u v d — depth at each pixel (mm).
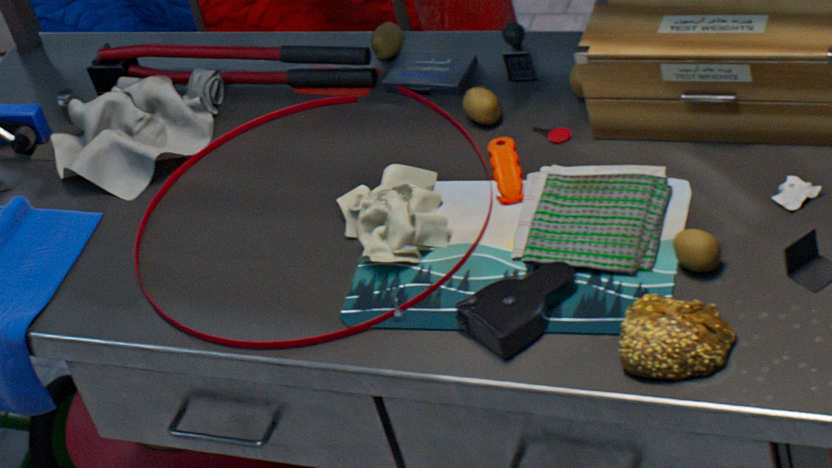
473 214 2063
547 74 2248
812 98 1941
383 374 1903
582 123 2144
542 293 1879
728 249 1889
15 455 3287
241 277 2109
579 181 2024
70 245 2265
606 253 1916
